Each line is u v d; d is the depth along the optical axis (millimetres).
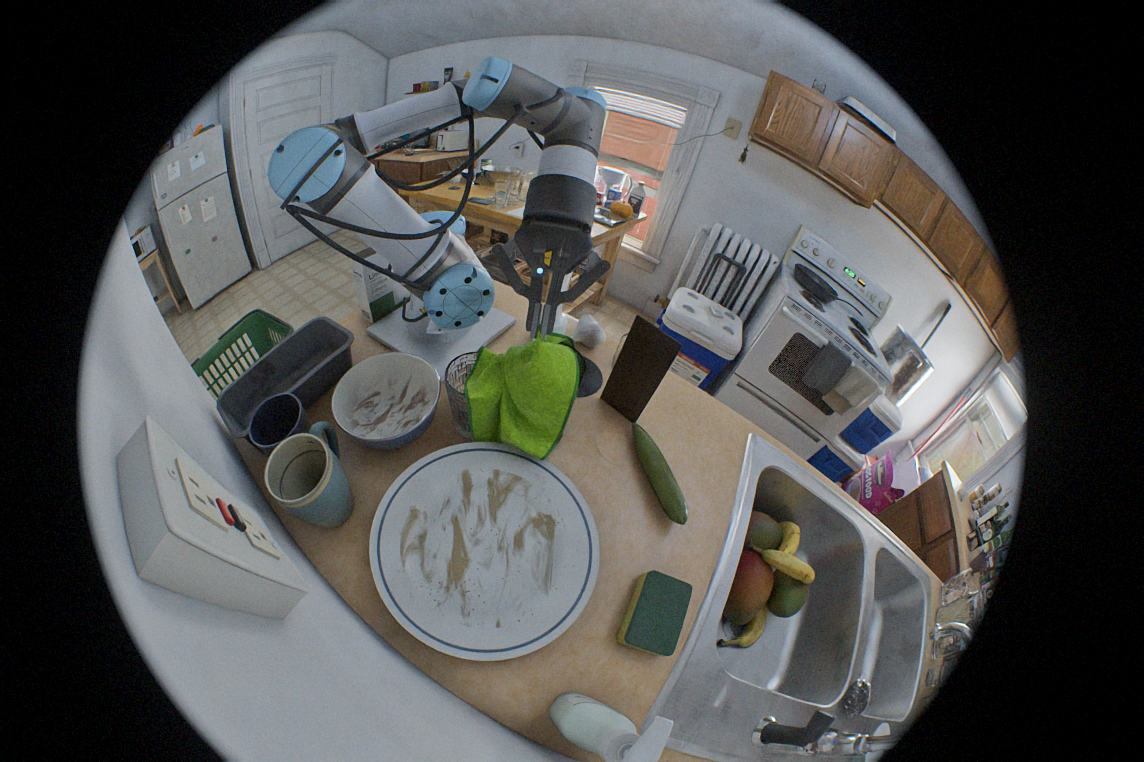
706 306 1644
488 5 850
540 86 199
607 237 1635
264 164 1485
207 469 178
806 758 179
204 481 102
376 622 280
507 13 937
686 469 481
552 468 409
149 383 120
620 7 716
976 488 618
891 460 1316
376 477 386
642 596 324
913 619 347
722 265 1643
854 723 196
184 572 57
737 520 434
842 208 1106
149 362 132
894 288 1141
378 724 103
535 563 350
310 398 409
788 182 1230
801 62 533
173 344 240
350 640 194
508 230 1498
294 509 251
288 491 294
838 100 573
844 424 1303
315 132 145
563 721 204
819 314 1107
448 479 381
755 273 1551
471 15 967
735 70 883
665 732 140
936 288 891
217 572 75
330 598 249
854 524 464
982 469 665
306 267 2231
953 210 428
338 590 289
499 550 352
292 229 2238
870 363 1049
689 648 311
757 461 514
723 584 369
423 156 1807
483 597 316
